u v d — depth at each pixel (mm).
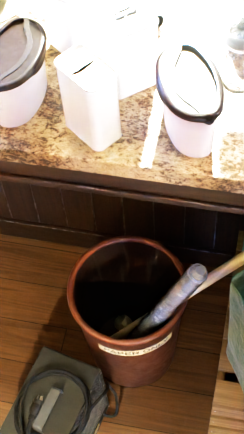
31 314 2326
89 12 1447
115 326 2258
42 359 1929
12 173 1628
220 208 1565
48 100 1562
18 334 2293
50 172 1596
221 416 1884
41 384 1894
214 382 2184
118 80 1499
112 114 1426
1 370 2235
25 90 1459
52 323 2307
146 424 2130
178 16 1670
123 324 2236
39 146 1501
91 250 1976
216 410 1830
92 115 1394
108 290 2169
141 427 2126
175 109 1360
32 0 1717
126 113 1533
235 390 1799
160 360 2049
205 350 2237
